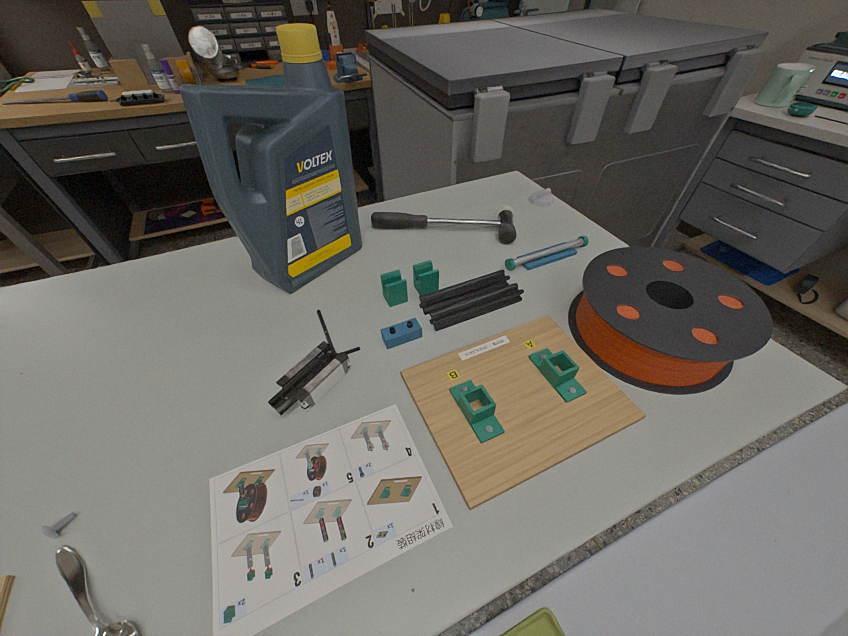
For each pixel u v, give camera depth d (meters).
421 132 0.953
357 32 1.832
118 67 1.271
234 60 1.467
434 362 0.428
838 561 0.298
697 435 0.370
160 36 1.271
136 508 0.330
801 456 0.355
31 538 0.317
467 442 0.359
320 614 0.275
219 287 0.542
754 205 1.198
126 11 1.207
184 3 1.534
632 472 0.345
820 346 1.436
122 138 1.250
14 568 0.302
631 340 0.388
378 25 1.850
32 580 0.296
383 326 0.481
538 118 0.837
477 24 1.191
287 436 0.375
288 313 0.501
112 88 1.349
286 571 0.294
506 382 0.407
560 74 0.807
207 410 0.398
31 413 0.400
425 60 0.853
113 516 0.326
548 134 0.877
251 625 0.272
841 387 0.408
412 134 1.021
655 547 0.303
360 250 0.601
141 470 0.354
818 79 1.099
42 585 0.294
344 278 0.551
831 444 0.363
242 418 0.390
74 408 0.403
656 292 0.451
